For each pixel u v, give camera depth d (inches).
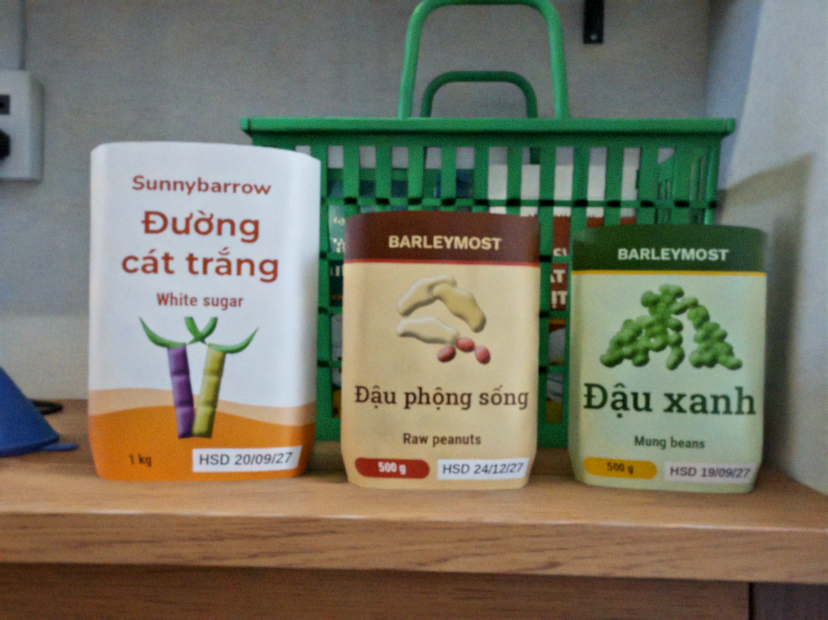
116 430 19.44
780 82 27.22
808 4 25.32
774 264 27.35
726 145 32.15
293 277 20.00
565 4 34.84
